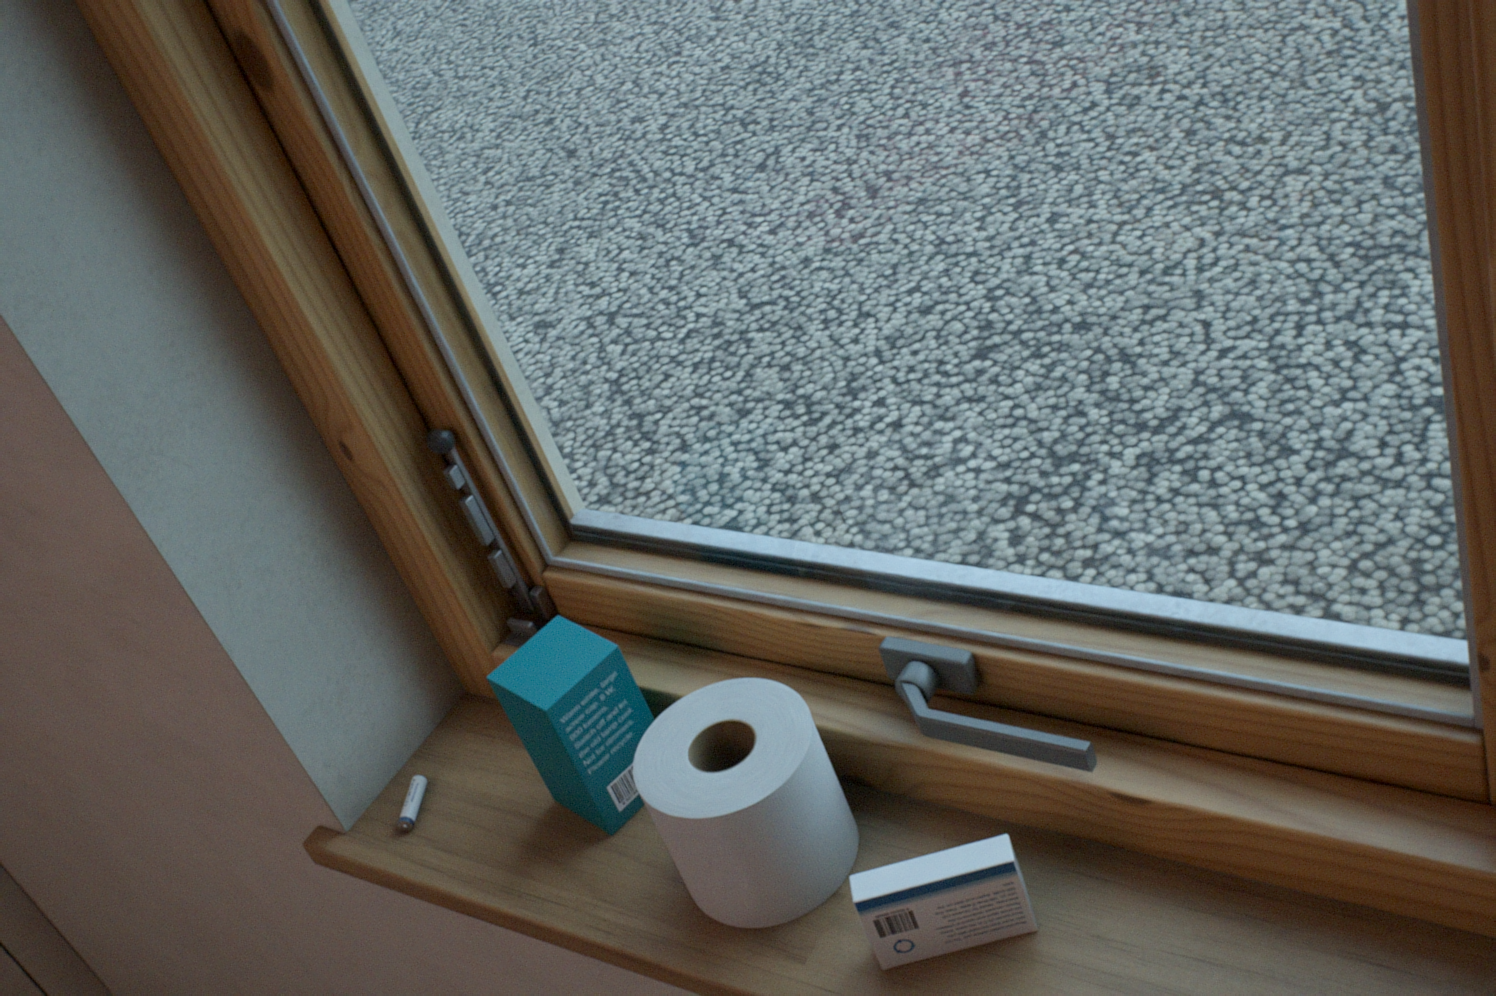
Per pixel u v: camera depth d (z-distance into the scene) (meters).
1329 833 0.923
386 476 1.170
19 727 1.474
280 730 1.184
